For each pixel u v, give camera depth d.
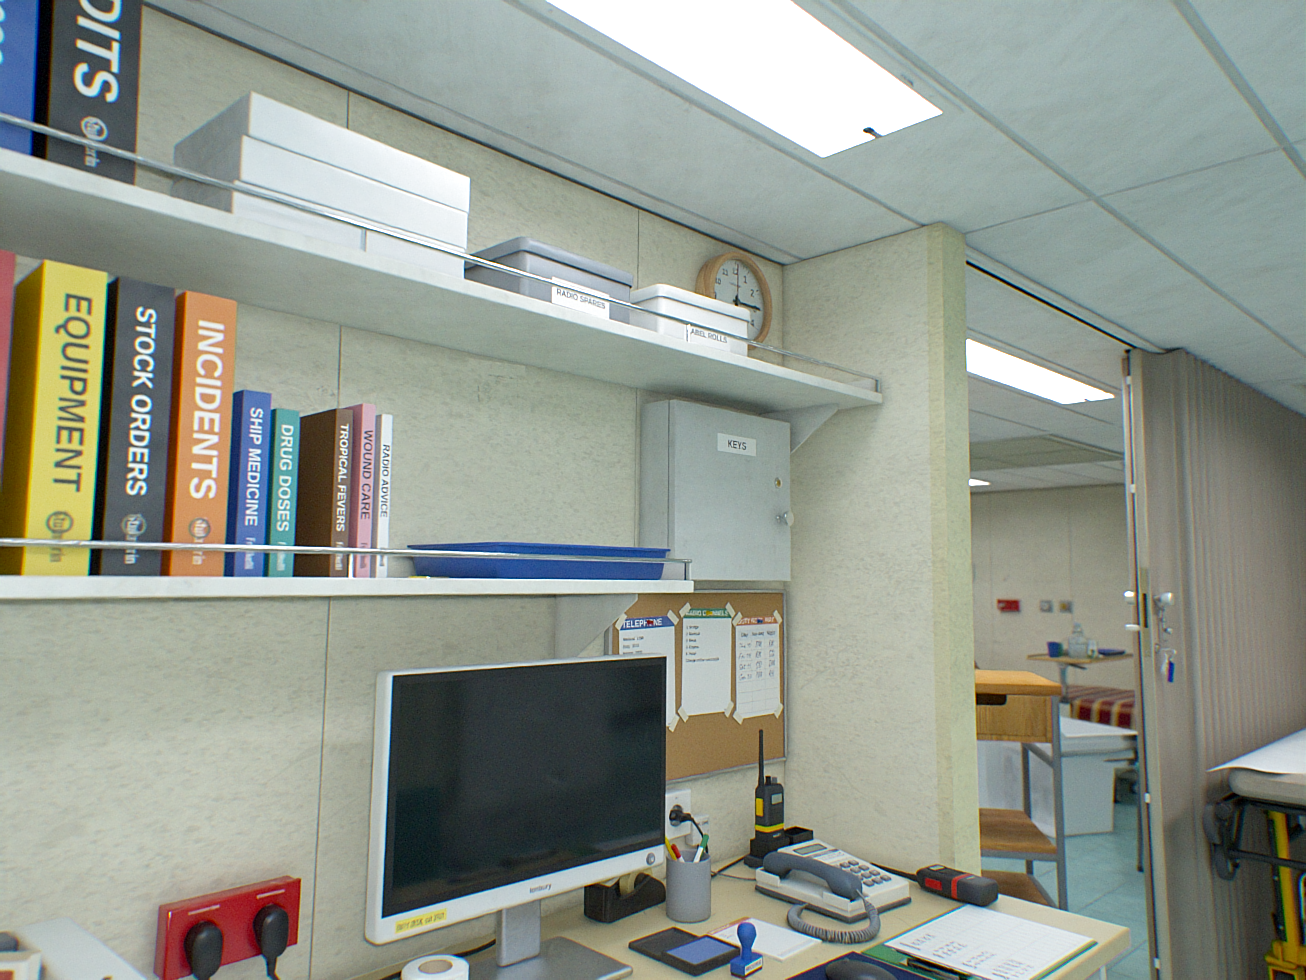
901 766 1.910
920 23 1.263
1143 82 1.412
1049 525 7.255
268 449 1.118
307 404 1.366
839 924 1.584
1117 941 1.562
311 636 1.350
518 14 1.248
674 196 1.823
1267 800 2.675
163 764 1.206
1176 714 2.866
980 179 1.741
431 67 1.379
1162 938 2.749
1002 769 5.649
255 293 1.257
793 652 2.112
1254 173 1.723
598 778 1.450
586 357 1.591
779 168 1.697
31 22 0.931
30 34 0.930
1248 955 2.997
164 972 1.162
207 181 1.024
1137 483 2.875
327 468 1.192
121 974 0.878
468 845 1.289
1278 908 2.860
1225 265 2.211
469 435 1.560
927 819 1.864
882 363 2.008
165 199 0.989
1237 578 3.215
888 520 1.970
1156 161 1.671
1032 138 1.584
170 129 1.259
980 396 3.748
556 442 1.692
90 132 0.960
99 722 1.159
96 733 1.156
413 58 1.357
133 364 0.972
